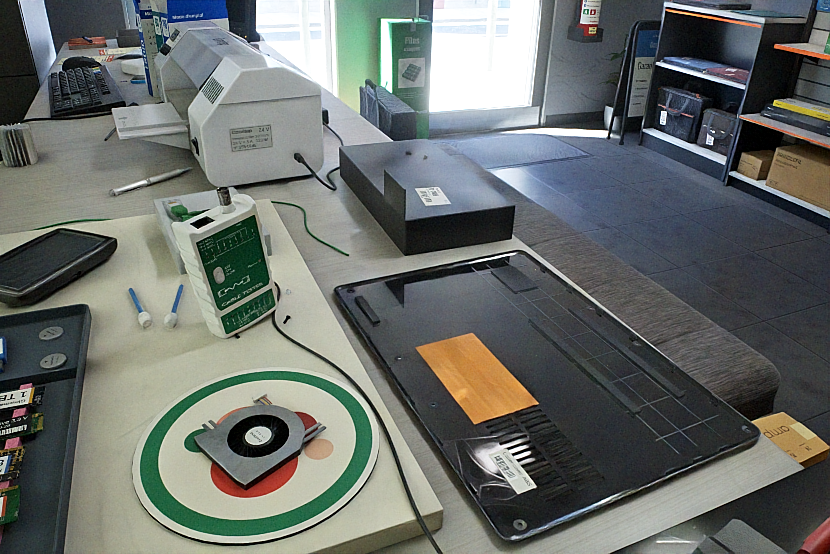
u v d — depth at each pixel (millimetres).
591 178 3594
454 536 390
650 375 531
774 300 2424
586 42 4152
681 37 3903
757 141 3472
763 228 3038
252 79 832
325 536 367
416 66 3634
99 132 1136
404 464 419
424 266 705
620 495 416
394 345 564
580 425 477
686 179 3630
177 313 575
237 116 845
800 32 3293
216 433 429
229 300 526
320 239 754
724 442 463
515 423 478
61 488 374
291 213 827
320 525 374
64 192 876
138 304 575
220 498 386
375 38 3764
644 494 423
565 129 4490
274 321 563
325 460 417
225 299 523
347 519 378
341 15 3621
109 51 1888
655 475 434
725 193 3448
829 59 2922
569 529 397
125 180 922
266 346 534
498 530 389
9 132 939
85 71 1520
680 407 498
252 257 528
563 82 4443
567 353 556
